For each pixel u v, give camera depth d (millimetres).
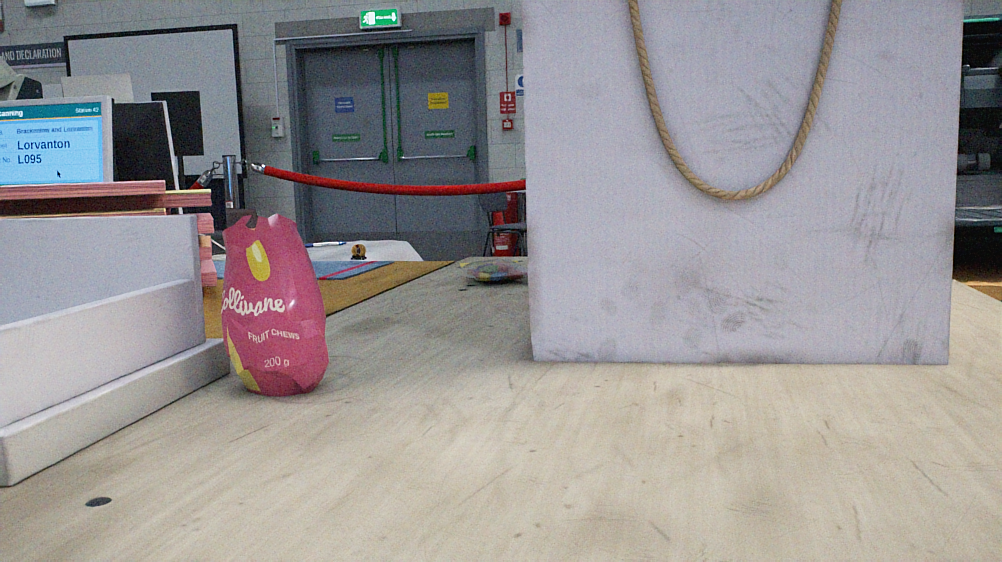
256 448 531
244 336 640
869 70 668
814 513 411
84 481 482
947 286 682
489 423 569
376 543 392
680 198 703
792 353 707
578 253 723
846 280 692
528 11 703
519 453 508
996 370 669
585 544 385
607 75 699
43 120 2082
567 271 727
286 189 8567
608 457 497
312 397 646
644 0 687
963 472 458
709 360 719
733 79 684
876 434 524
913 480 449
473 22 7918
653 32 689
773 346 709
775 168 688
